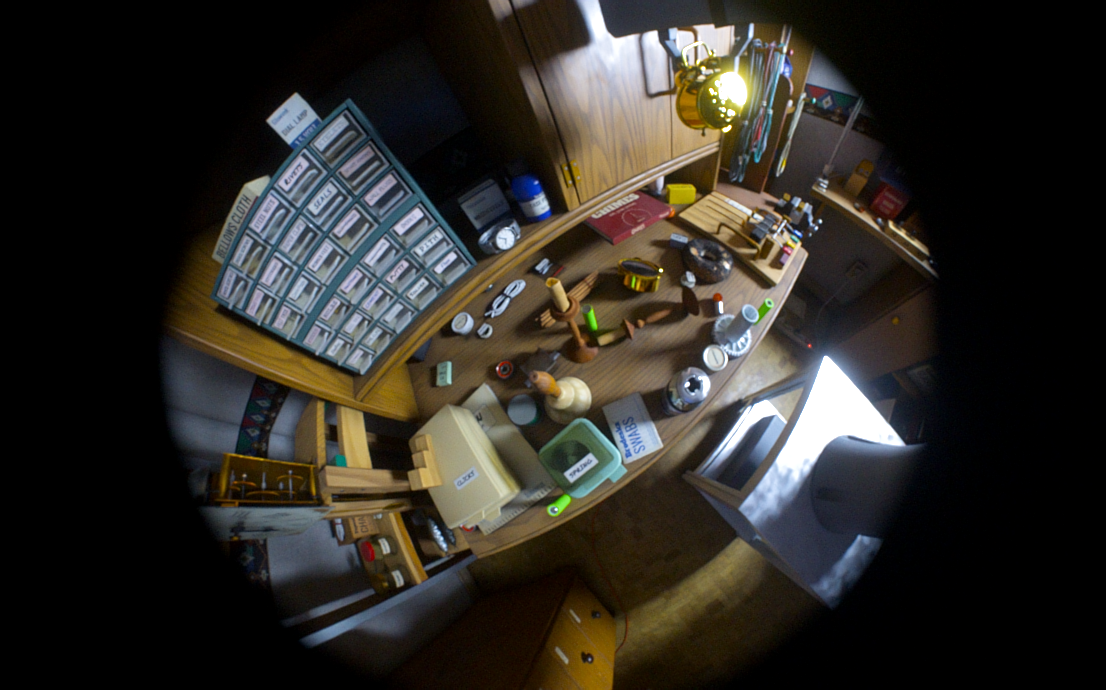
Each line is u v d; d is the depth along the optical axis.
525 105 0.166
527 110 0.172
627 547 0.650
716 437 0.745
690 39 0.116
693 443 0.775
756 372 0.780
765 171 0.375
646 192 0.556
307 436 0.244
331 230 0.162
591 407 0.356
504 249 0.299
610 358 0.383
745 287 0.343
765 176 0.387
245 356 0.121
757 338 0.299
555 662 0.190
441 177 0.377
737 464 0.517
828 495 0.165
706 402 0.294
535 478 0.316
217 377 0.193
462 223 0.405
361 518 0.395
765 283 0.328
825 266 0.610
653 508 0.705
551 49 0.112
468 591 0.621
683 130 0.264
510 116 0.202
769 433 0.488
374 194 0.160
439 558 0.695
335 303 0.205
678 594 0.454
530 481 0.316
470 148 0.361
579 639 0.285
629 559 0.618
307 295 0.192
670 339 0.360
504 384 0.424
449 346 0.514
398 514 0.462
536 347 0.438
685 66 0.089
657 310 0.391
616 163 0.272
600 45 0.118
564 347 0.419
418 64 0.170
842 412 0.228
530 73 0.129
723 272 0.344
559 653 0.219
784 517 0.209
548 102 0.165
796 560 0.146
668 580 0.507
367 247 0.196
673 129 0.255
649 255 0.450
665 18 0.057
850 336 0.442
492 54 0.114
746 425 0.606
